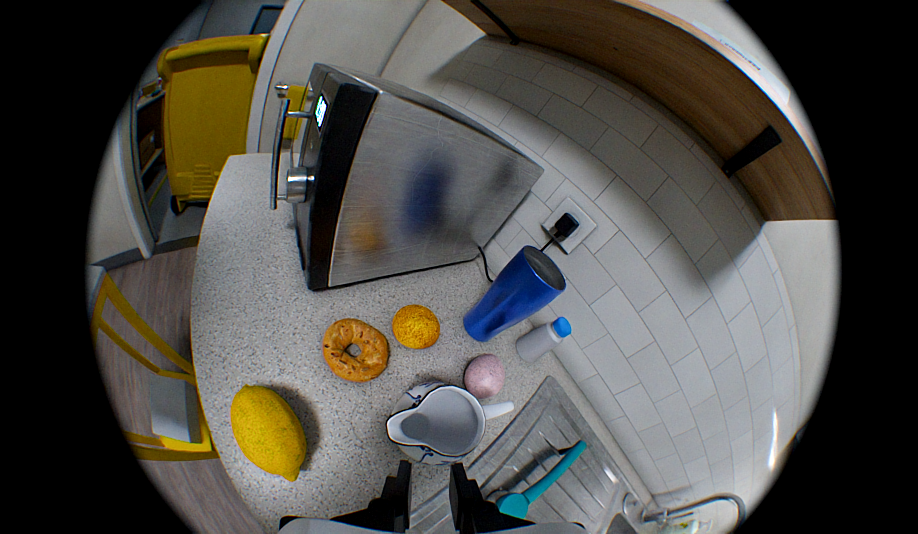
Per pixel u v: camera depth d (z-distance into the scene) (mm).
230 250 207
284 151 814
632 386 332
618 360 356
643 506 192
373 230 244
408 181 216
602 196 341
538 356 385
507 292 293
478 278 498
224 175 254
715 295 206
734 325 171
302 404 168
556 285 313
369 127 140
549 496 207
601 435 345
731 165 133
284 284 244
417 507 143
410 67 637
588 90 292
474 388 264
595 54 219
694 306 240
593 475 260
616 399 357
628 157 287
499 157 265
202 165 562
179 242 566
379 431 197
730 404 144
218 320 150
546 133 384
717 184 173
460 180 263
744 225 144
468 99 490
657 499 204
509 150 262
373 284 336
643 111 235
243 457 81
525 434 279
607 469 276
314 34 394
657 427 276
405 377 264
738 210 149
